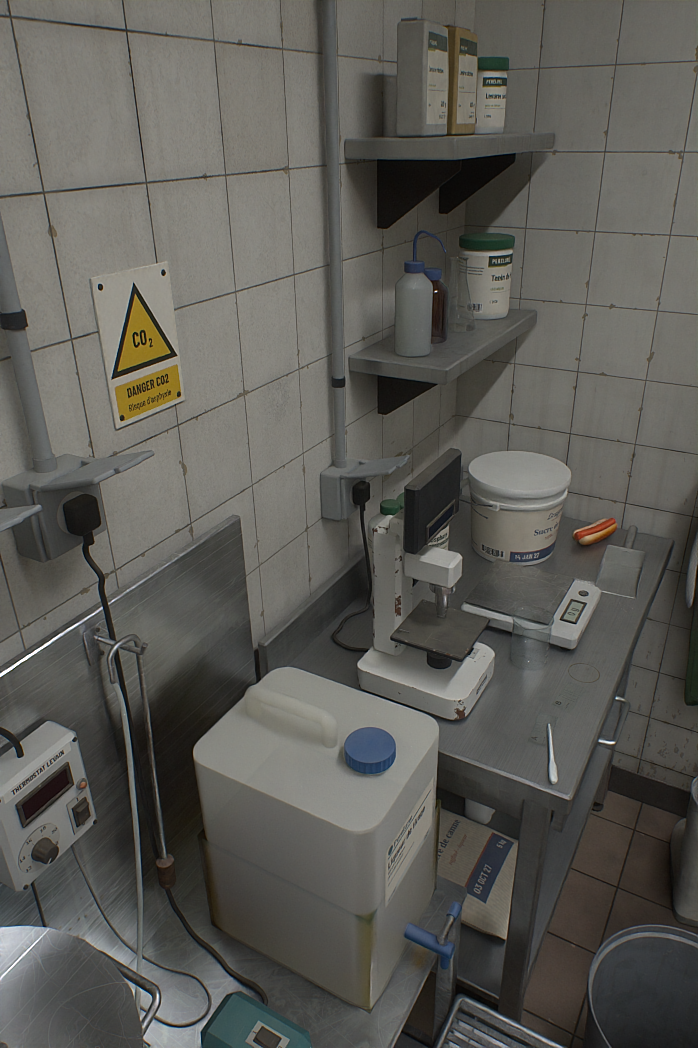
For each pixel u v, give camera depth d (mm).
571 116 1575
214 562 1130
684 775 2108
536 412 1879
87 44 807
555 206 1662
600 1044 1299
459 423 1995
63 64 788
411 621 1325
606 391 1774
